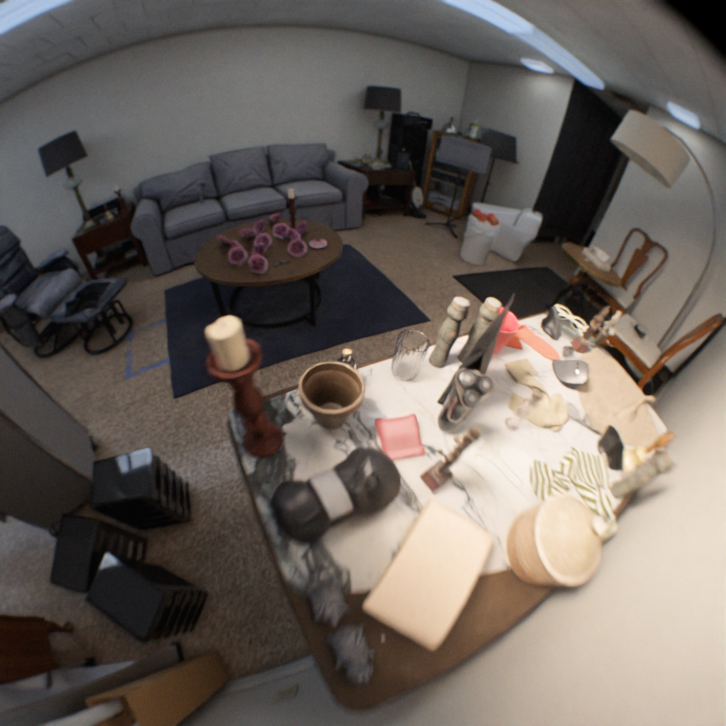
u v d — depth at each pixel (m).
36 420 0.824
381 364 0.661
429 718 0.281
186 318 1.882
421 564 0.382
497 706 0.232
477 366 0.492
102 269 2.191
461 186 2.729
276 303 1.942
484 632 0.365
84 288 1.496
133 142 1.697
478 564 0.368
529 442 0.553
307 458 0.538
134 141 1.694
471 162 2.044
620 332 1.269
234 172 2.095
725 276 0.796
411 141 2.455
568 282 2.416
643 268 1.543
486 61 1.538
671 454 0.330
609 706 0.114
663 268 1.348
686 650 0.090
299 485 0.423
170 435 1.397
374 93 1.828
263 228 1.675
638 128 0.553
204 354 1.686
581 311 1.728
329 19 1.089
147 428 1.418
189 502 1.210
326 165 2.438
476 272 2.291
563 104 1.288
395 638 0.372
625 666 0.145
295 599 0.408
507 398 0.615
